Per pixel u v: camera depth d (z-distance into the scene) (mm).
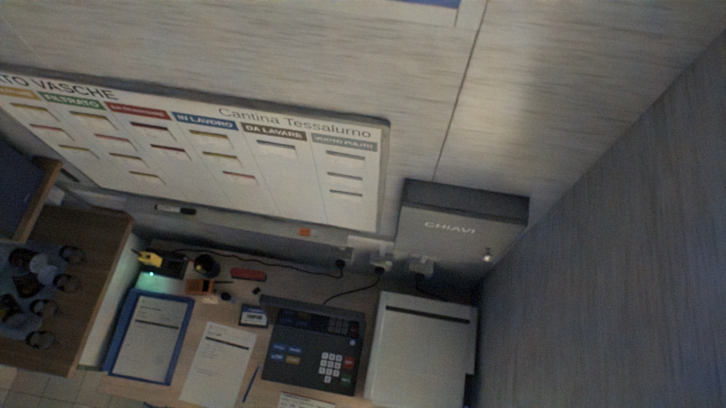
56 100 1053
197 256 1980
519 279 1317
